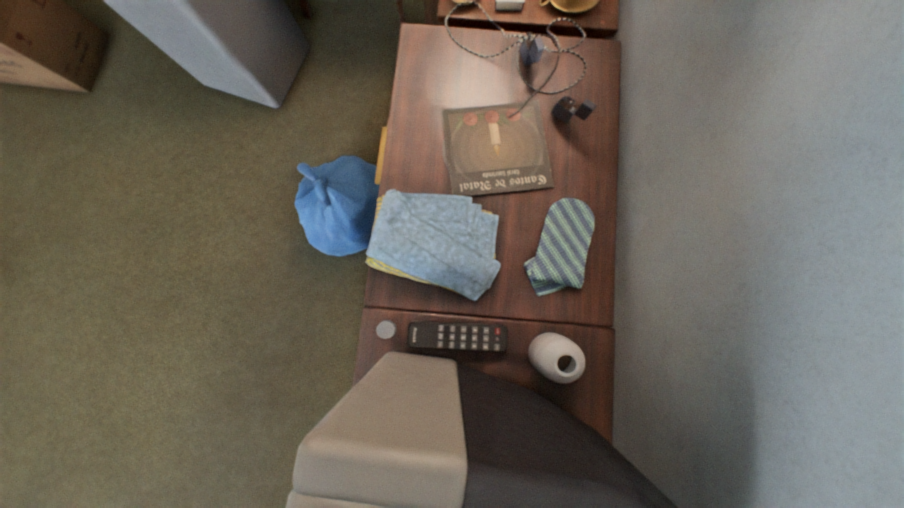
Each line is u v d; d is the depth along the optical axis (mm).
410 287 577
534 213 598
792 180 306
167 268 1333
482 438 273
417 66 637
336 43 1481
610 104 629
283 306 1316
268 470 1231
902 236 227
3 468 1224
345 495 217
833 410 257
